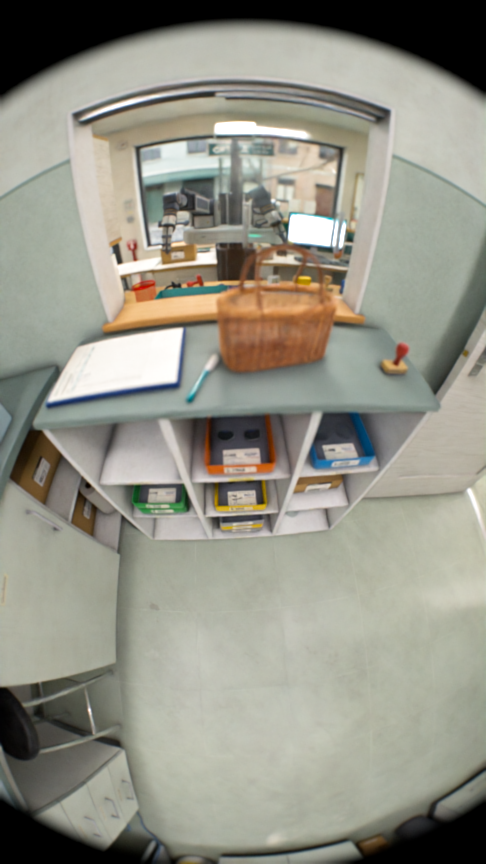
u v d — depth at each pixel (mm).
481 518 1242
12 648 321
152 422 823
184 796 375
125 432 799
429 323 627
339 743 595
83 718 610
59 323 560
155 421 826
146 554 1188
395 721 619
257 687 822
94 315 568
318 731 657
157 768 492
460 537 1189
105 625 813
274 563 1179
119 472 711
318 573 1144
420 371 797
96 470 679
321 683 818
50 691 659
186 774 488
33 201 259
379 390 478
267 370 502
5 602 365
